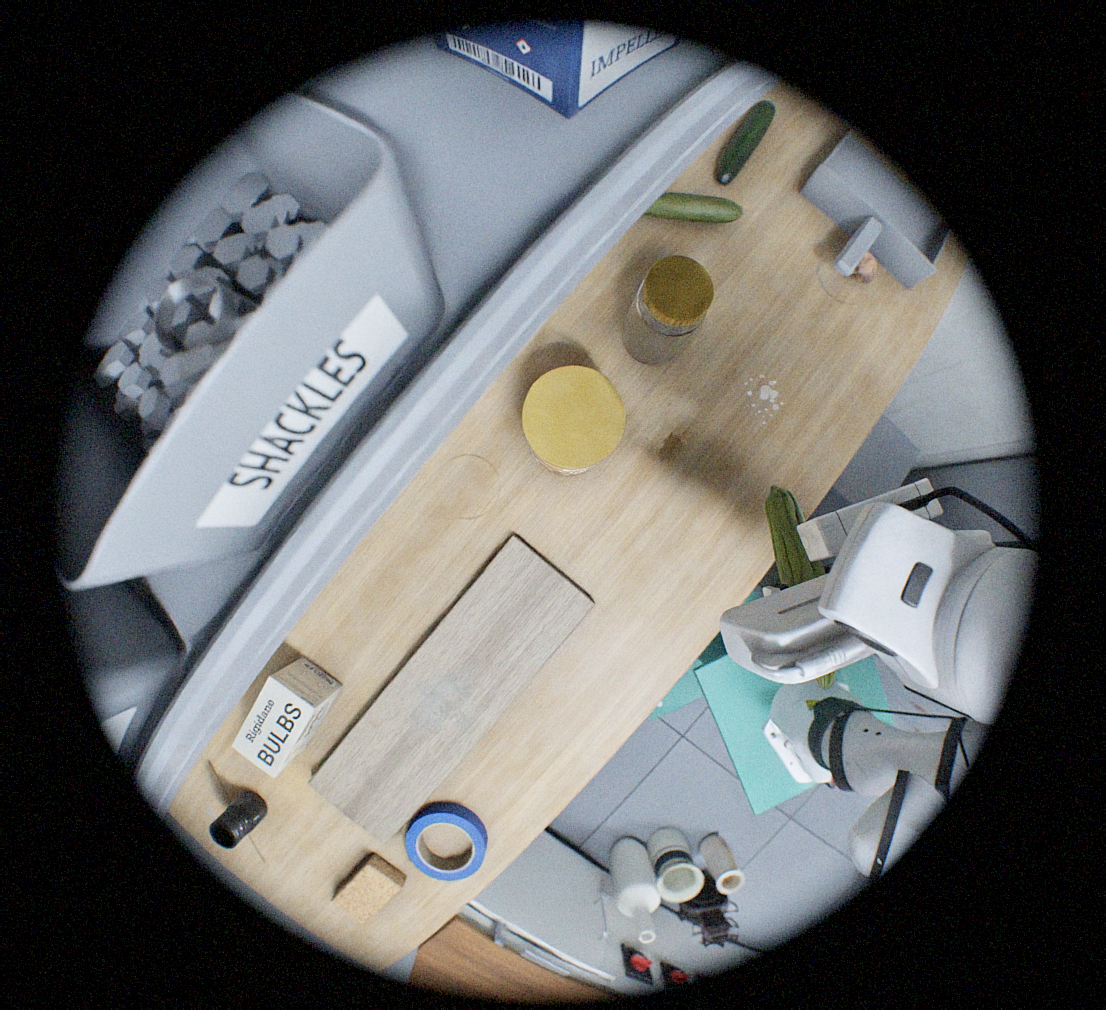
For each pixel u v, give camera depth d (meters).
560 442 0.464
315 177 0.139
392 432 0.150
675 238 0.579
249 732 0.490
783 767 0.768
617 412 0.465
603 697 0.572
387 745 0.551
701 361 0.577
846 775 0.562
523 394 0.577
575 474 0.556
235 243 0.149
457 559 0.574
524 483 0.575
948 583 0.180
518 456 0.576
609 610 0.573
